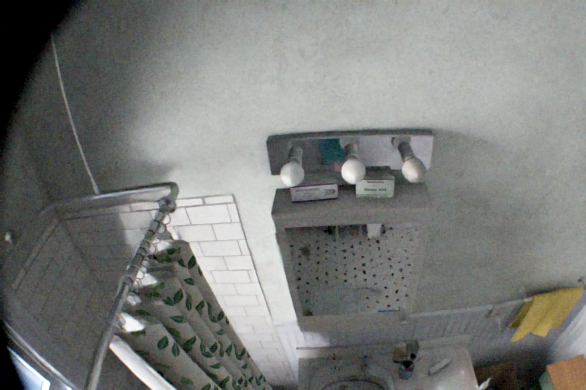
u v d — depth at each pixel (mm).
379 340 1564
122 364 1261
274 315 1376
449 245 1157
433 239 1131
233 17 609
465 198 1019
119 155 808
